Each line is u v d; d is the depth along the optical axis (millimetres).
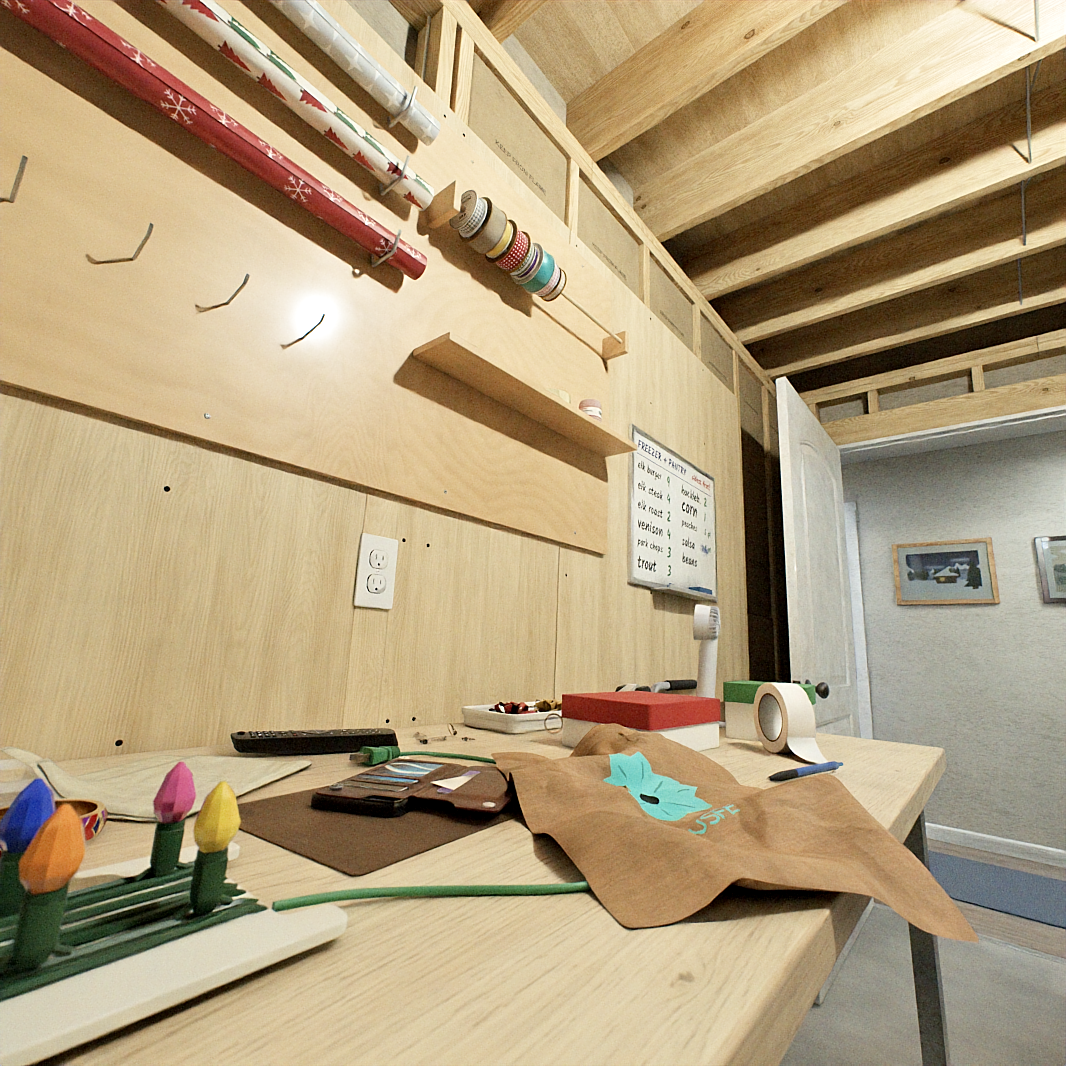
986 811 3154
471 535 1050
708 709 800
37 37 602
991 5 1348
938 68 1398
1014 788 3099
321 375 825
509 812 446
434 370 1002
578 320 1398
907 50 1455
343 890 276
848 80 1543
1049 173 1858
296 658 765
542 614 1190
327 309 843
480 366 988
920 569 3552
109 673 602
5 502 552
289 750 620
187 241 697
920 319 2399
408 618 918
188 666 661
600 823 350
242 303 743
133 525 633
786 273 2381
